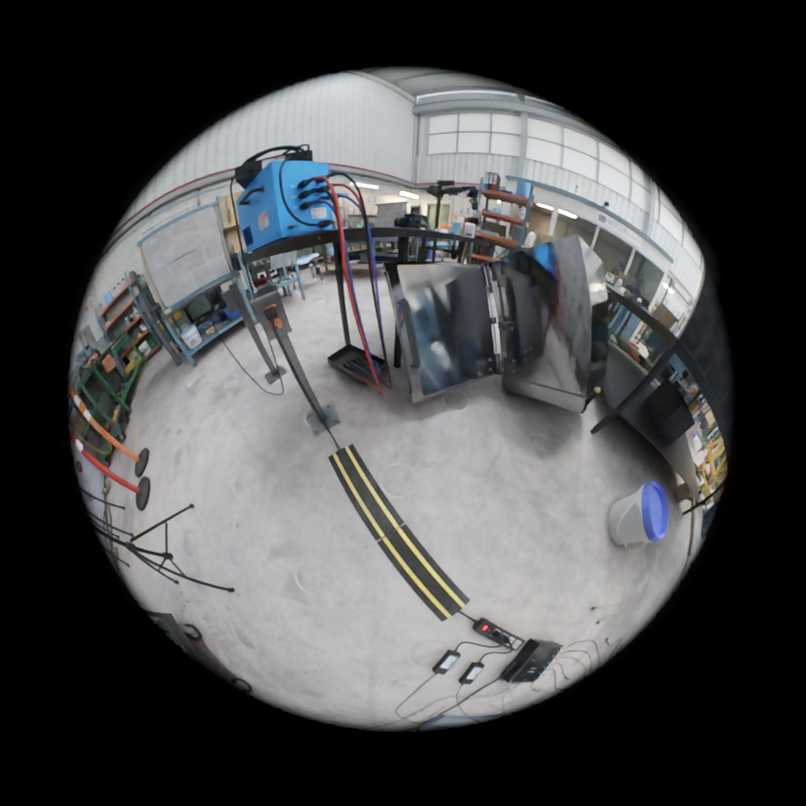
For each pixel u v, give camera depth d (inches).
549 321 22.60
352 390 37.13
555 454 27.86
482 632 9.83
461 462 27.83
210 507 18.45
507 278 26.42
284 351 13.91
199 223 20.63
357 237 14.16
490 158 92.70
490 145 74.11
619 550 12.00
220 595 9.03
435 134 86.21
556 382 25.01
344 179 109.57
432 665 7.22
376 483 25.39
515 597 13.26
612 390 28.11
